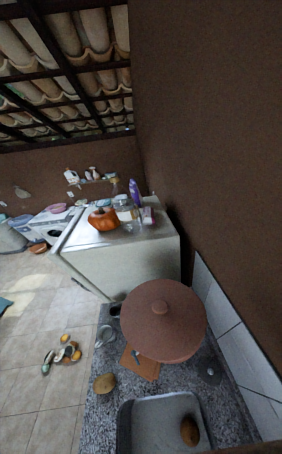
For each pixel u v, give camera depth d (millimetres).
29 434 973
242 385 473
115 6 723
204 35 248
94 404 572
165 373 623
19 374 1249
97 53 962
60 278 2140
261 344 318
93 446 492
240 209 271
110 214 658
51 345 1408
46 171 2281
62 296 1870
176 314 390
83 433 517
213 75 251
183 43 316
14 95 1144
